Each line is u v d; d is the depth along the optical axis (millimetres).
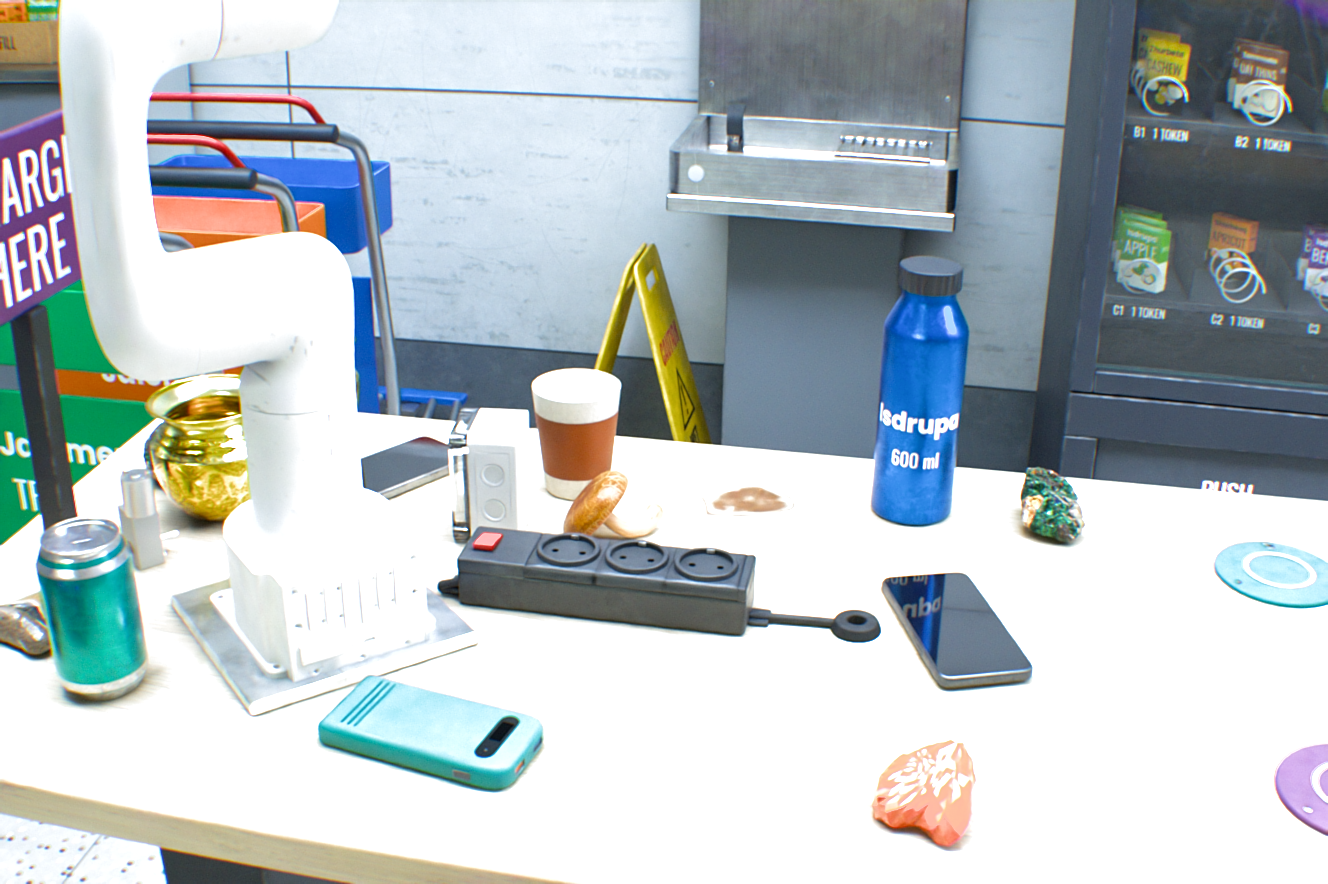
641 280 3053
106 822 885
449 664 1032
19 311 1089
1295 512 1272
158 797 880
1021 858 847
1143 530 1237
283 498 989
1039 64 3004
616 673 1027
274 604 979
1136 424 2528
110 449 2043
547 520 1238
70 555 924
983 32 3000
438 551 1184
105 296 871
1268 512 1272
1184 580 1157
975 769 928
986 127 3078
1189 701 998
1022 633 1082
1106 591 1140
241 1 843
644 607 1078
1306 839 856
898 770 878
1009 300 3218
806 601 1122
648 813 885
